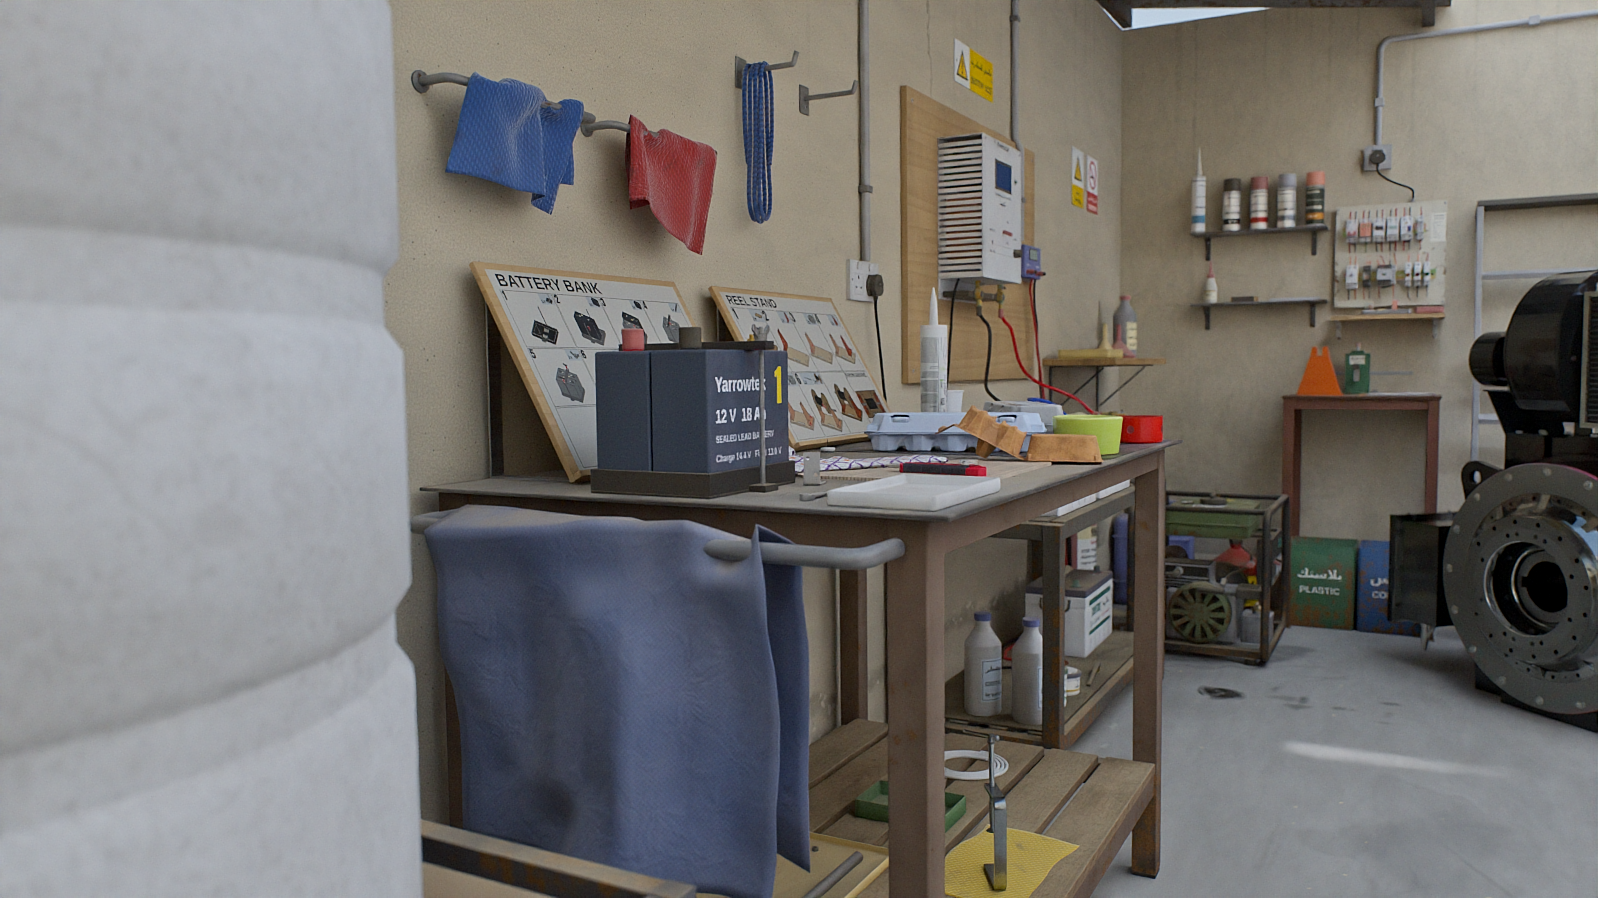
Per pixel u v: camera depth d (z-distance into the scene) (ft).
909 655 3.709
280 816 1.726
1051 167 12.402
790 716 3.702
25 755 1.432
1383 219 13.533
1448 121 13.385
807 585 7.686
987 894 5.258
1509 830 7.683
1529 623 10.255
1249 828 7.765
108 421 1.471
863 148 8.191
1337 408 13.195
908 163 8.861
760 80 6.653
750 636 3.598
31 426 1.396
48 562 1.415
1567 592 10.328
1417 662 11.978
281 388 1.719
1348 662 12.009
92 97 1.444
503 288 4.883
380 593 2.014
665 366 4.156
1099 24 14.037
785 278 7.327
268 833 1.703
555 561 3.898
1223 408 14.789
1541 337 9.765
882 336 8.653
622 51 5.803
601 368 4.296
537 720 4.053
